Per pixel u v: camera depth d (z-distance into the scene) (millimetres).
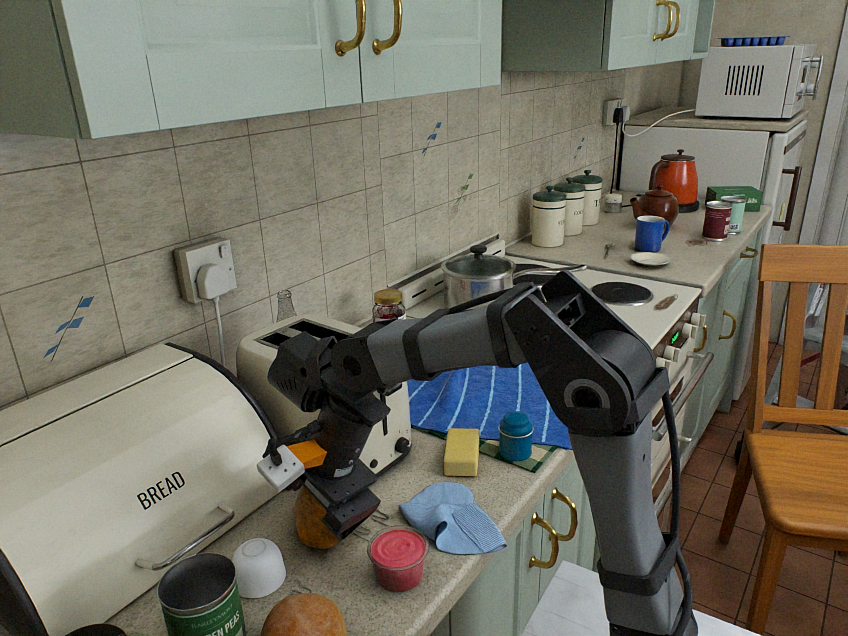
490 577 971
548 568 1073
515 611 1096
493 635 1021
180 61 675
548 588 803
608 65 1623
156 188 1012
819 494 1583
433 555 817
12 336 882
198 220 1087
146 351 978
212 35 708
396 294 1378
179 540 798
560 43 1671
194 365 942
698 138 2501
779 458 1720
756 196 2325
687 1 2066
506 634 1070
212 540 845
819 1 2819
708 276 1731
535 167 2084
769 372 3105
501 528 864
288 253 1271
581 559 1358
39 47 613
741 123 2400
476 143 1759
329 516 727
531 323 505
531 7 1683
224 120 734
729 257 1882
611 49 1618
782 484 1619
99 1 597
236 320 1198
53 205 891
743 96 2421
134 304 1022
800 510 1529
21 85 656
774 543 1542
